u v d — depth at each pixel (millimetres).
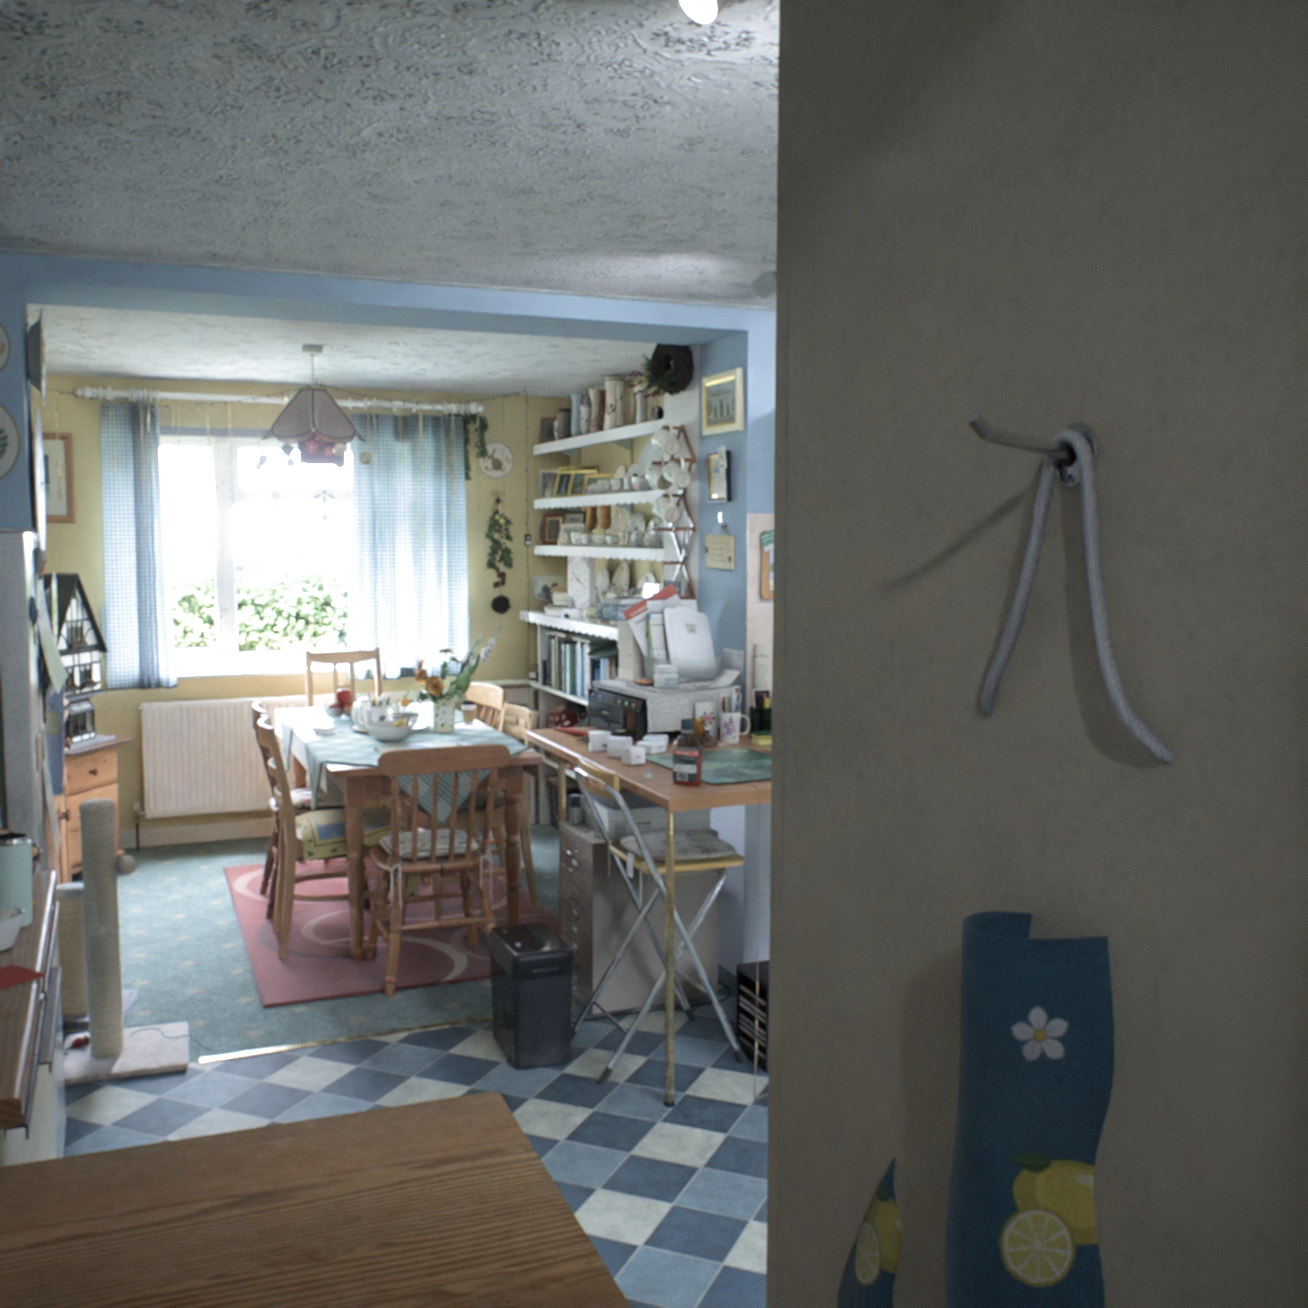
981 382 580
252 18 1985
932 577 620
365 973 4816
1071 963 518
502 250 3608
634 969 4477
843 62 677
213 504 6942
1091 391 516
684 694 4520
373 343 5377
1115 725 510
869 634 674
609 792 3818
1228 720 458
